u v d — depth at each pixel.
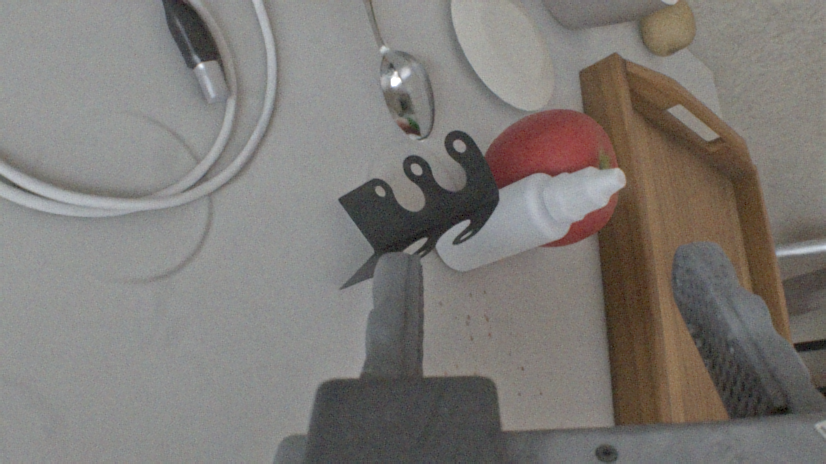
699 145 0.522
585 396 0.349
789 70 0.681
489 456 0.096
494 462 0.095
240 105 0.255
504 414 0.303
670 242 0.452
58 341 0.186
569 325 0.358
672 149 0.503
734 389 0.160
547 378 0.332
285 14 0.284
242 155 0.243
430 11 0.357
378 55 0.317
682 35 0.522
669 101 0.465
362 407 0.105
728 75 0.696
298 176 0.264
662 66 0.568
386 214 0.262
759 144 0.831
